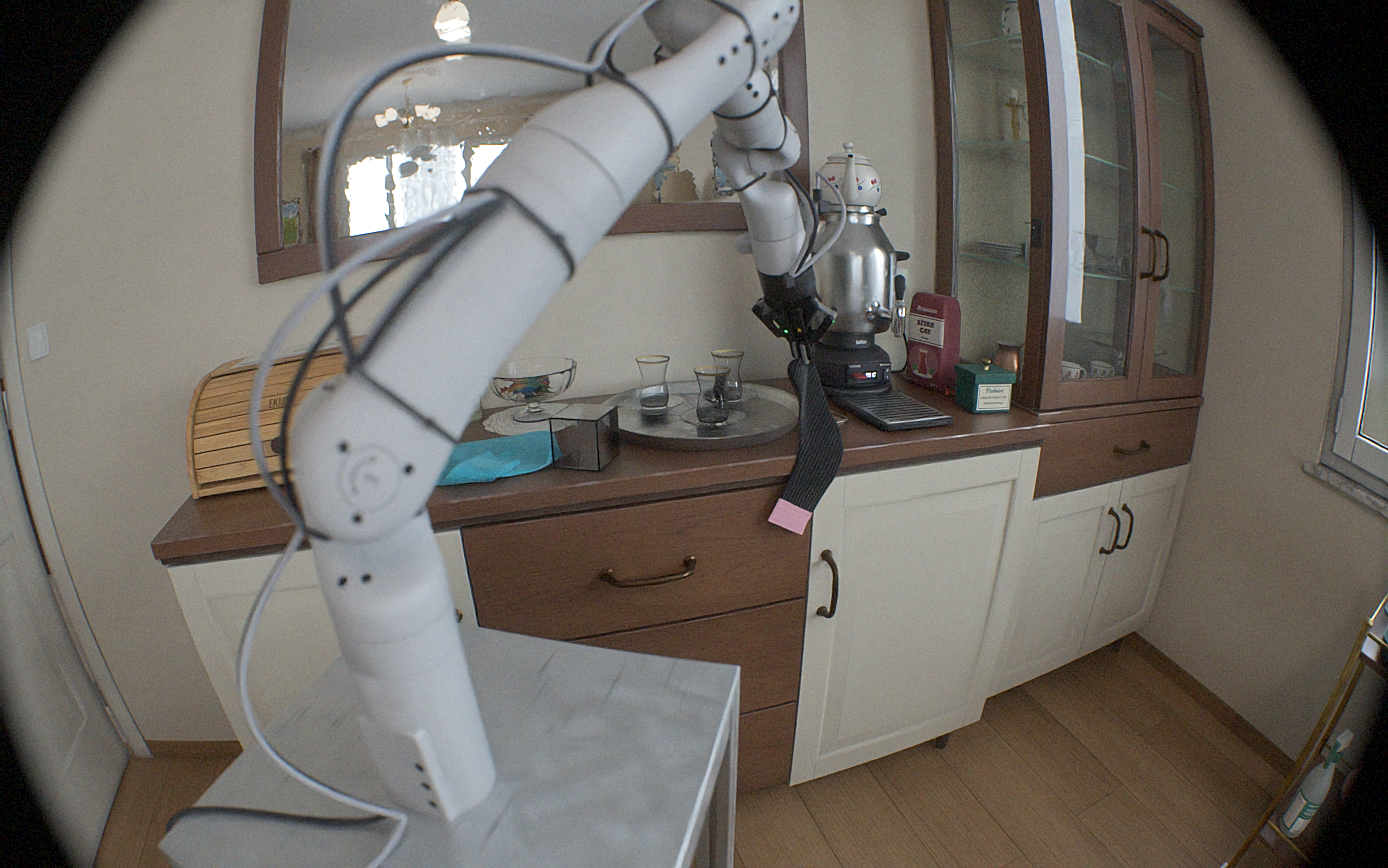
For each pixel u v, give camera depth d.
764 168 0.731
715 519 1.027
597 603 1.019
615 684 0.626
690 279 1.356
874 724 1.320
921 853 1.230
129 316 0.987
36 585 0.987
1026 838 1.210
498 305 0.368
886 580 1.178
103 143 0.808
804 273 0.830
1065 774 1.369
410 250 0.322
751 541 1.060
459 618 0.949
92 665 1.168
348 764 0.499
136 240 0.936
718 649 1.118
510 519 0.933
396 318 0.346
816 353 1.308
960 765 1.467
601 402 1.312
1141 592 1.625
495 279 0.361
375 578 0.402
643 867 0.424
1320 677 1.021
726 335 1.422
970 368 1.225
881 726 1.331
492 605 0.969
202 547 0.783
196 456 0.885
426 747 0.428
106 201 0.867
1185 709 1.475
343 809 0.448
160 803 1.167
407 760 0.432
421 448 0.364
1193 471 1.513
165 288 1.003
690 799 0.488
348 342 0.320
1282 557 1.190
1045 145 1.044
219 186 0.975
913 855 1.228
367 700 0.418
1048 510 1.343
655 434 1.108
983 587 1.273
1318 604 1.054
